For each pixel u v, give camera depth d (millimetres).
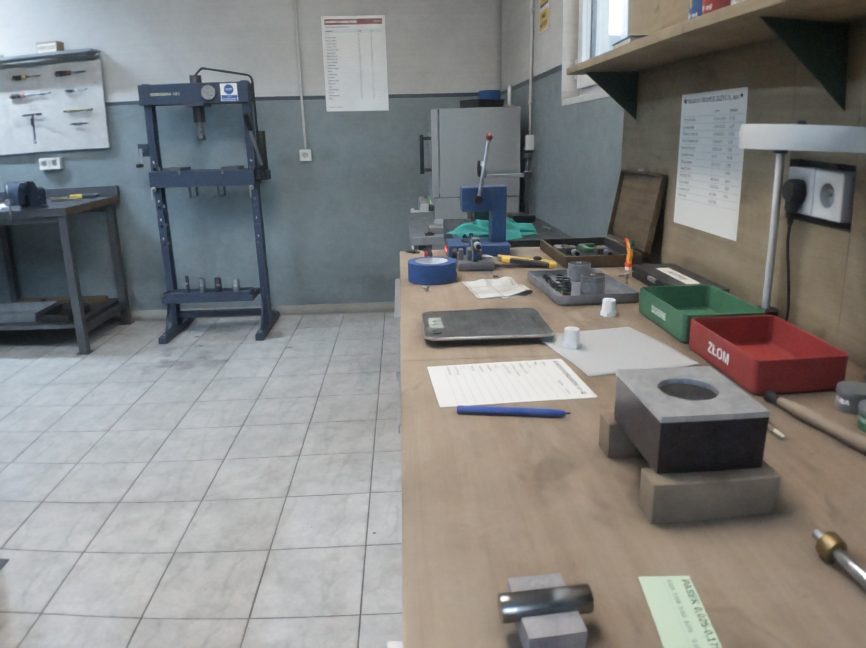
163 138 4261
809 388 816
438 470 654
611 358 964
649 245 1615
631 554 517
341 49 4165
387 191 4411
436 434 733
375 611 1696
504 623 425
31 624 1610
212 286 4530
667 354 976
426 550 529
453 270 1502
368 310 4620
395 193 4417
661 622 438
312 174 4361
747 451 560
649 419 575
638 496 600
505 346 1033
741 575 482
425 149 4350
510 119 3224
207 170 3930
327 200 4410
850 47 875
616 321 1157
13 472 2427
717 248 1340
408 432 740
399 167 4373
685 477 555
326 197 4404
